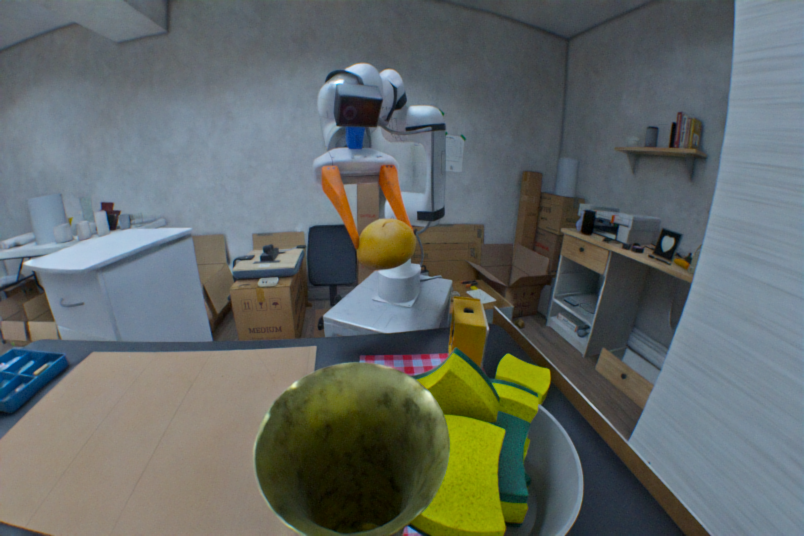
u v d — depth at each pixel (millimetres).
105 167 1705
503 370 413
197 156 1884
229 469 264
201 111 1791
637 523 201
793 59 119
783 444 139
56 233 1189
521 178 2478
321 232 2257
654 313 1567
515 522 194
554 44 2131
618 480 250
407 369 459
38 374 310
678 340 278
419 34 1939
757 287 182
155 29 1452
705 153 1144
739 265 201
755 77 159
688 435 250
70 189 1659
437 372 252
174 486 230
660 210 1497
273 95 1881
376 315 723
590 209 1701
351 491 176
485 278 2425
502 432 203
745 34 158
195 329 1121
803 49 108
